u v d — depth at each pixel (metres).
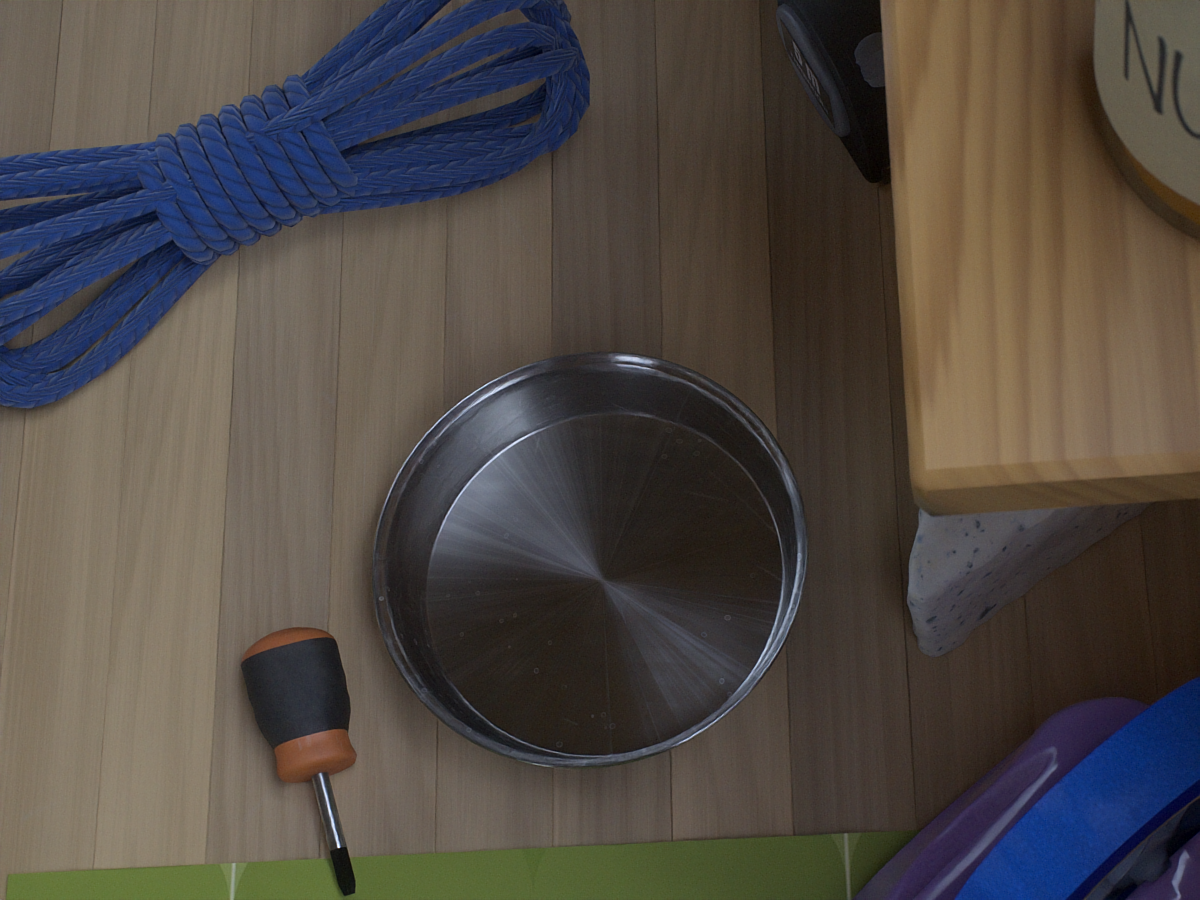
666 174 0.873
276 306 0.882
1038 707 0.773
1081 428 0.416
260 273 0.888
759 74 0.883
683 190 0.870
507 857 0.783
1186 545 0.785
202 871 0.800
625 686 0.789
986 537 0.727
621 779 0.789
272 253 0.891
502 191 0.883
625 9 0.904
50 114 0.933
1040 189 0.435
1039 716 0.772
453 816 0.795
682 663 0.788
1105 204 0.431
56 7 0.952
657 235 0.864
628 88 0.890
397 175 0.845
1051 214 0.432
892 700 0.783
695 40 0.893
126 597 0.847
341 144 0.837
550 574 0.809
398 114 0.830
